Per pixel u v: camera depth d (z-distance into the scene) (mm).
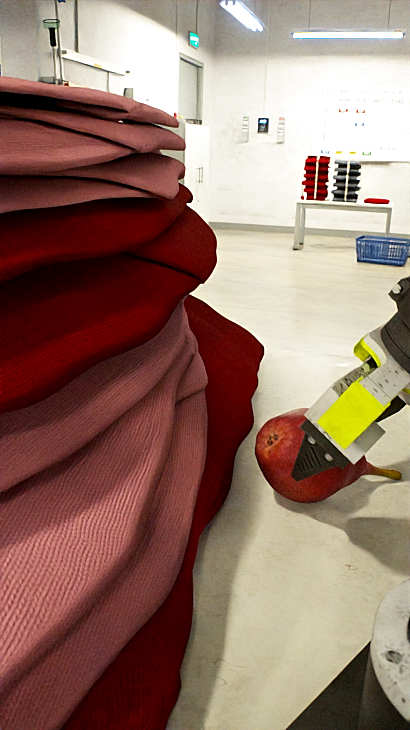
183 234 495
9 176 364
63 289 324
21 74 4422
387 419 620
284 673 311
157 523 316
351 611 356
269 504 464
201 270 472
